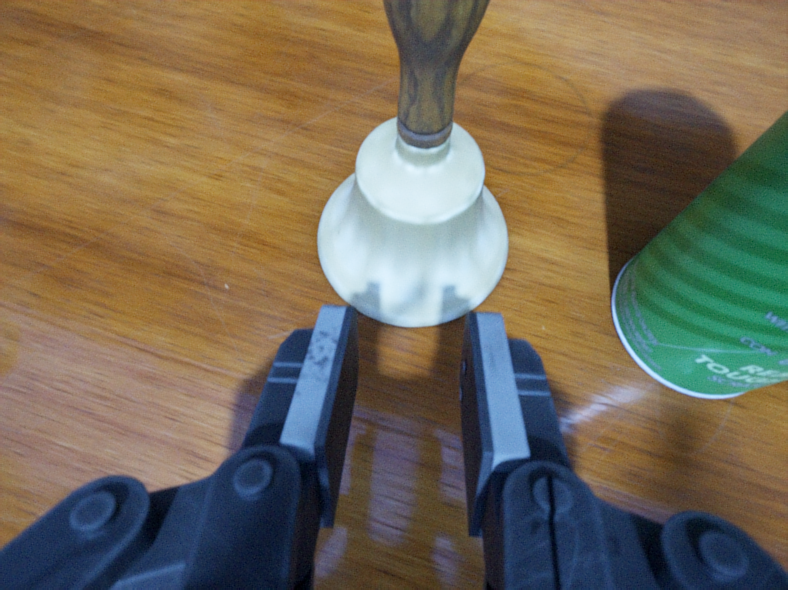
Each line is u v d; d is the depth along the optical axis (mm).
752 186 126
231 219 219
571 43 262
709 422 187
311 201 223
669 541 60
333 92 247
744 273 132
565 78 252
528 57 258
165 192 224
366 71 253
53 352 195
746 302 135
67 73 250
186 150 233
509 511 63
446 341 199
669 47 261
